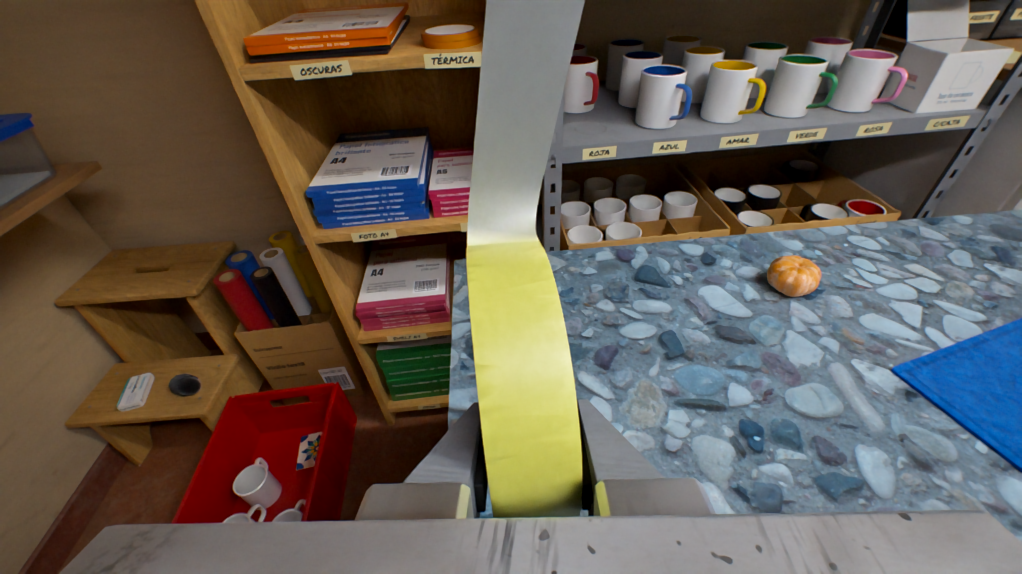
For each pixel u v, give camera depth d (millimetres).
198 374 1181
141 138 1081
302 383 1319
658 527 59
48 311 1083
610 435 101
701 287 572
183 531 62
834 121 807
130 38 942
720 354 484
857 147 1172
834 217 1038
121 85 1000
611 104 939
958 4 815
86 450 1144
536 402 86
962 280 559
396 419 1317
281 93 774
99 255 1239
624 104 917
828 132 807
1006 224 649
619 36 1037
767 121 822
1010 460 375
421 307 1024
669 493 77
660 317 533
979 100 810
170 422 1347
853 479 372
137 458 1231
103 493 1169
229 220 1254
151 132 1074
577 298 567
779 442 401
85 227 1205
